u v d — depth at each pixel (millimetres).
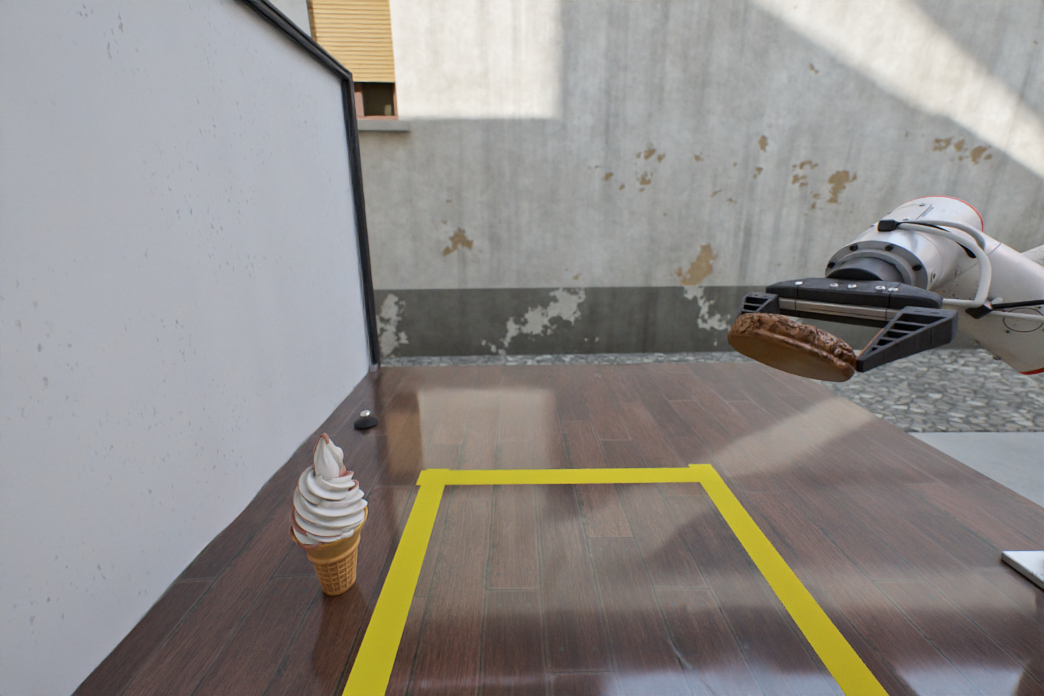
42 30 369
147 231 461
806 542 546
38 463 359
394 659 406
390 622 441
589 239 3447
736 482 664
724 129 3261
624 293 3550
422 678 390
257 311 649
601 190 3350
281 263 718
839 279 394
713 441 782
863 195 3426
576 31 3057
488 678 389
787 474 684
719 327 3655
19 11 351
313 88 841
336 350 943
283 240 723
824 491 644
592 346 3662
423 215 3356
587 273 3518
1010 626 443
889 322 324
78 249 392
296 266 765
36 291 358
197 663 408
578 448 762
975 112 3295
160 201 476
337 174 948
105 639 417
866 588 483
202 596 476
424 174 3276
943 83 3234
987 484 667
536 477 679
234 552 535
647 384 1041
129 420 440
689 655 409
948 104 3273
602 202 3374
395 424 852
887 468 702
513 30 3043
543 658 405
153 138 470
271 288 691
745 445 768
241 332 616
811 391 996
